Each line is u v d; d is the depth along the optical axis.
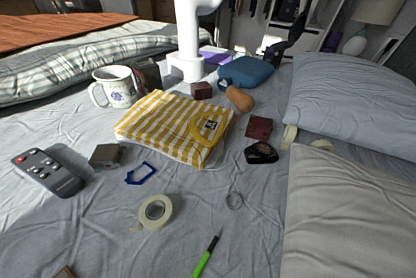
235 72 0.613
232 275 0.222
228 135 0.425
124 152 0.357
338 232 0.181
